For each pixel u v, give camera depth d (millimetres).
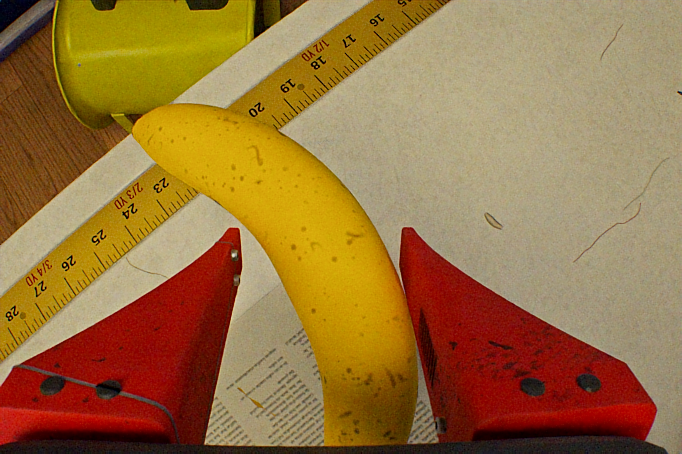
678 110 320
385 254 152
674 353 285
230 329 295
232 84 330
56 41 921
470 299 118
